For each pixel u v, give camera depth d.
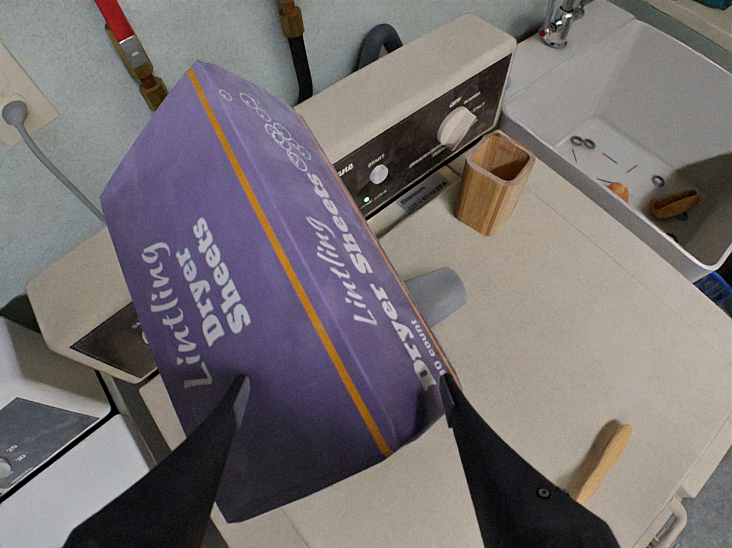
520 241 0.562
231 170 0.156
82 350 0.396
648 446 0.436
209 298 0.162
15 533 0.432
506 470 0.102
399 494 0.430
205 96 0.164
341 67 0.674
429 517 0.418
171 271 0.174
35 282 0.397
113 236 0.197
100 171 0.516
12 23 0.335
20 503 0.449
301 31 0.522
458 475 0.436
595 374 0.477
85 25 0.384
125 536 0.079
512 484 0.098
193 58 0.496
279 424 0.145
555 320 0.510
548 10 0.764
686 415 0.447
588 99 1.071
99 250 0.411
